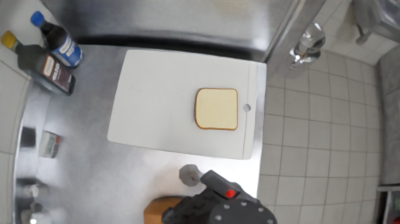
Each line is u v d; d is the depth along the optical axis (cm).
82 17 49.1
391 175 116.4
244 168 51.0
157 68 56.1
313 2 35.0
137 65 56.3
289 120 146.7
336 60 161.0
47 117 53.3
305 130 144.9
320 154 140.3
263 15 42.6
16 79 40.4
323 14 124.8
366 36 107.5
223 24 48.2
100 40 60.9
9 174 38.2
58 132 52.3
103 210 47.4
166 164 51.1
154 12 46.6
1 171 35.1
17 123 42.4
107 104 54.7
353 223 124.7
